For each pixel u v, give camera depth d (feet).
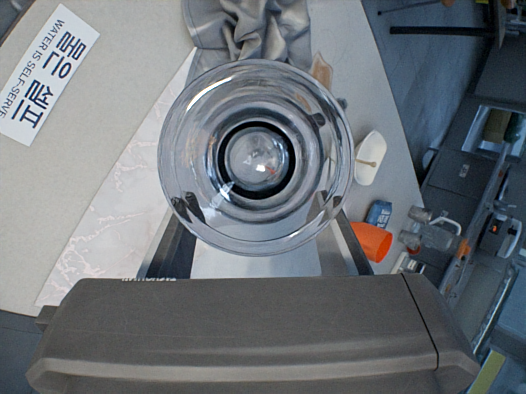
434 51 8.619
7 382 3.181
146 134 1.118
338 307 0.212
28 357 3.347
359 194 2.586
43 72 0.816
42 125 0.869
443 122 11.455
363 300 0.216
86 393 0.165
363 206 2.733
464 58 11.009
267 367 0.177
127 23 0.933
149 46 1.012
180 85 1.142
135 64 1.003
